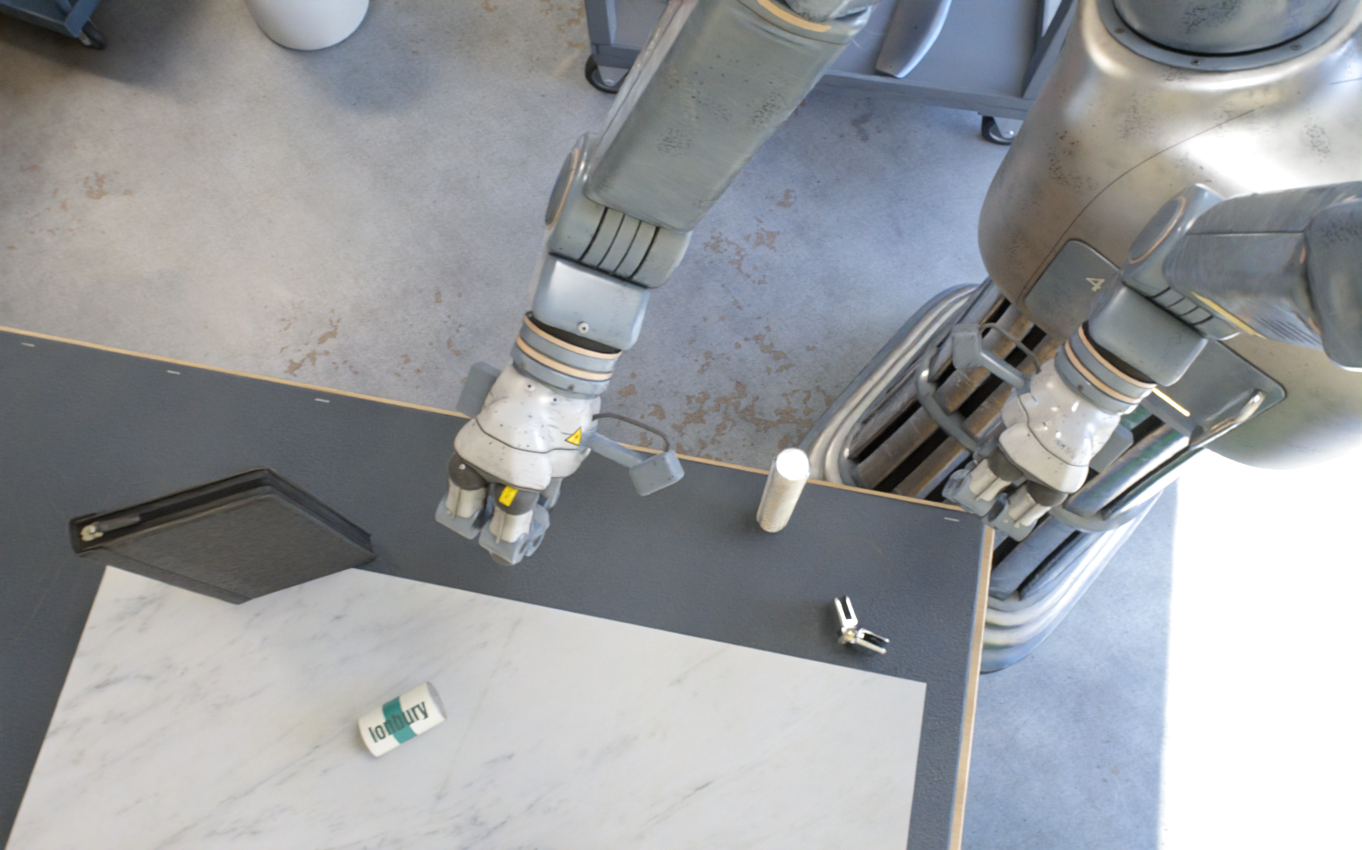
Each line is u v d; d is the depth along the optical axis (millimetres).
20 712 854
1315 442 755
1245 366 726
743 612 869
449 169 1965
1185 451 988
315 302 1887
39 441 923
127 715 848
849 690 845
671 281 1889
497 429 565
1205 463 1772
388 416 925
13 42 2066
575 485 904
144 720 847
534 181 1955
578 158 545
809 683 847
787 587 875
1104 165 698
